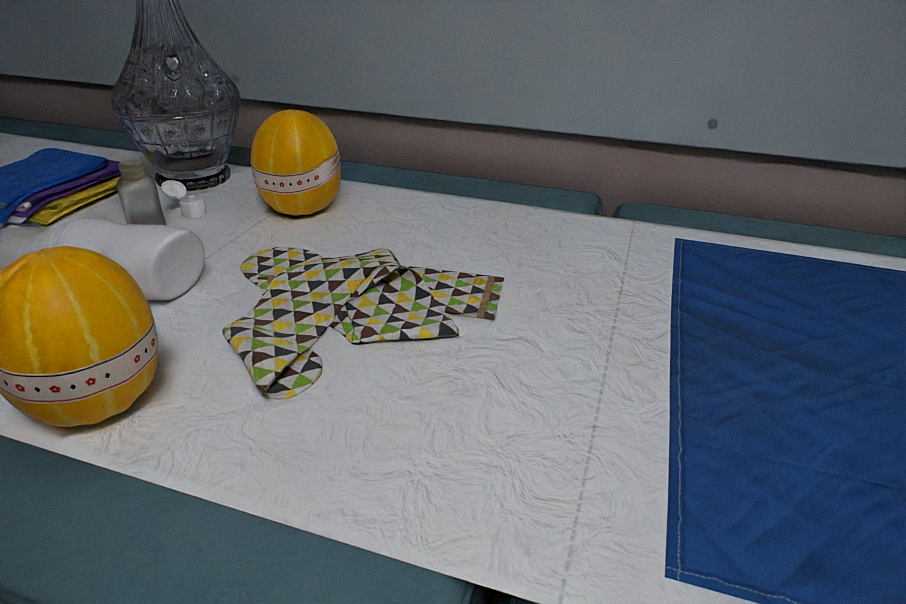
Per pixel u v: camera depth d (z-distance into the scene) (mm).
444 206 720
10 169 718
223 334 476
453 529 333
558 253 620
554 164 810
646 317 520
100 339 355
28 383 347
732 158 736
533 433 398
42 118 1057
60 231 538
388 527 334
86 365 353
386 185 776
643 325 509
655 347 482
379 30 784
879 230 723
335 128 886
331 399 423
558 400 426
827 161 705
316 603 296
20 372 344
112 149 882
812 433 400
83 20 919
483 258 608
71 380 351
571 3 699
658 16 678
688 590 304
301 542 325
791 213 745
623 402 425
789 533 333
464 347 478
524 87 762
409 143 861
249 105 913
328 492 354
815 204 732
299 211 667
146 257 495
